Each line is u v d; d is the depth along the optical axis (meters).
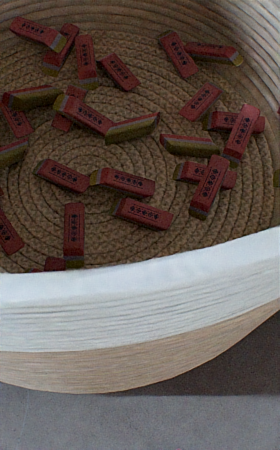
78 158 0.658
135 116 0.677
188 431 0.568
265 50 0.664
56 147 0.664
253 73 0.687
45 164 0.642
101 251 0.620
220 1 0.671
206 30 0.702
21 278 0.223
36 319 0.249
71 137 0.668
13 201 0.640
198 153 0.650
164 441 0.564
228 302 0.282
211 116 0.668
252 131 0.647
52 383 0.479
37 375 0.428
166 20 0.713
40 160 0.657
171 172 0.652
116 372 0.428
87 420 0.571
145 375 0.481
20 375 0.438
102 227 0.629
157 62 0.703
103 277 0.223
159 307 0.253
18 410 0.574
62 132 0.670
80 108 0.652
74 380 0.454
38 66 0.701
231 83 0.693
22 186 0.646
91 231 0.628
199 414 0.573
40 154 0.660
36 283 0.222
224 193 0.644
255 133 0.660
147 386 0.582
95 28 0.720
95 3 0.717
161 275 0.224
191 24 0.707
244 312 0.330
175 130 0.671
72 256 0.609
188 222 0.632
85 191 0.644
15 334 0.277
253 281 0.256
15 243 0.611
